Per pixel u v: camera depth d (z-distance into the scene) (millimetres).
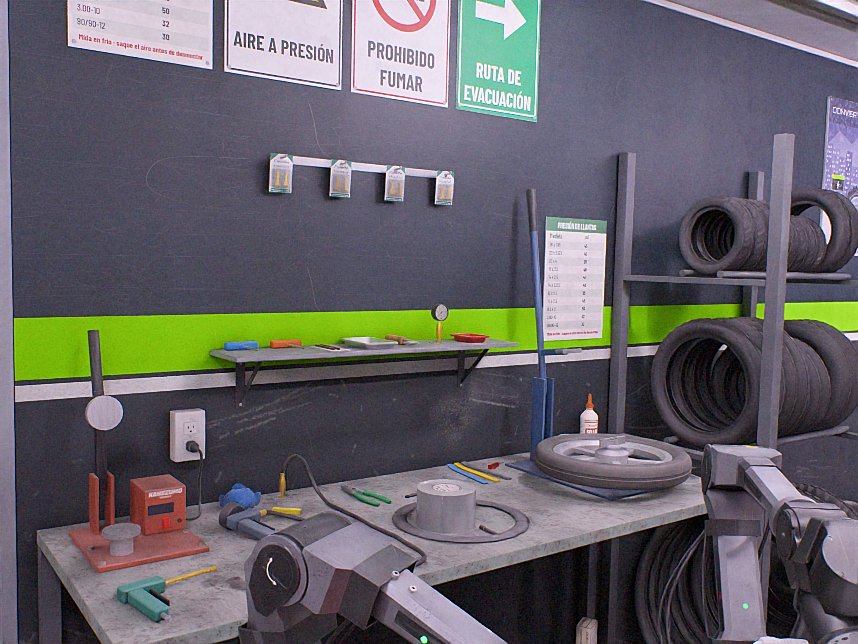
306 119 2087
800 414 2579
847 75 3593
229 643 2073
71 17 1744
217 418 2008
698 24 2969
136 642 1278
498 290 2508
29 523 1775
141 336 1885
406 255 2299
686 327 2612
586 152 2685
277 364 2092
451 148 2362
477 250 2448
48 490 1793
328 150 2130
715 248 2706
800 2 1051
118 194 1831
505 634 2638
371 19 2172
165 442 1937
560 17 2571
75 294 1794
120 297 1851
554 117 2589
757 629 1029
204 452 1954
